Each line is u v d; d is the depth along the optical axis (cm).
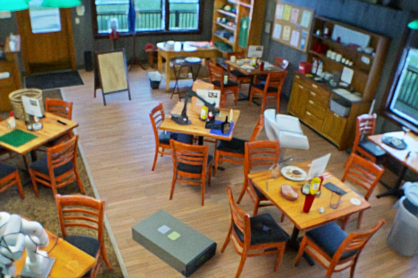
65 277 241.4
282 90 755.1
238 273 340.7
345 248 298.5
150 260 362.2
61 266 249.0
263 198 390.5
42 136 402.8
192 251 351.5
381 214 448.8
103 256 324.9
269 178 358.0
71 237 313.2
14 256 190.6
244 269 360.1
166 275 347.7
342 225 384.3
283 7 681.4
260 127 435.8
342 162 552.4
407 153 416.6
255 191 392.0
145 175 485.5
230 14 806.3
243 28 781.7
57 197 298.0
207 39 938.3
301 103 638.9
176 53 712.7
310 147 585.0
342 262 318.9
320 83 585.2
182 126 441.2
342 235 337.4
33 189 445.5
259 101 738.1
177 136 479.4
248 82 741.9
